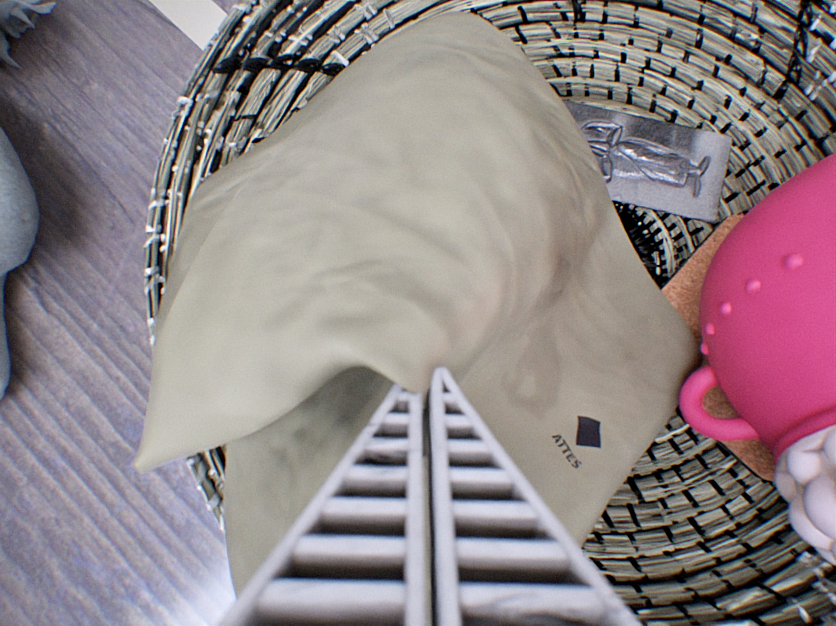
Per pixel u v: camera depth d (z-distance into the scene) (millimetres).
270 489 181
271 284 142
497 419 210
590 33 310
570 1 306
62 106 319
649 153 292
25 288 298
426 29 219
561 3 306
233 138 264
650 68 306
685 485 261
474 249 157
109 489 276
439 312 137
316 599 79
